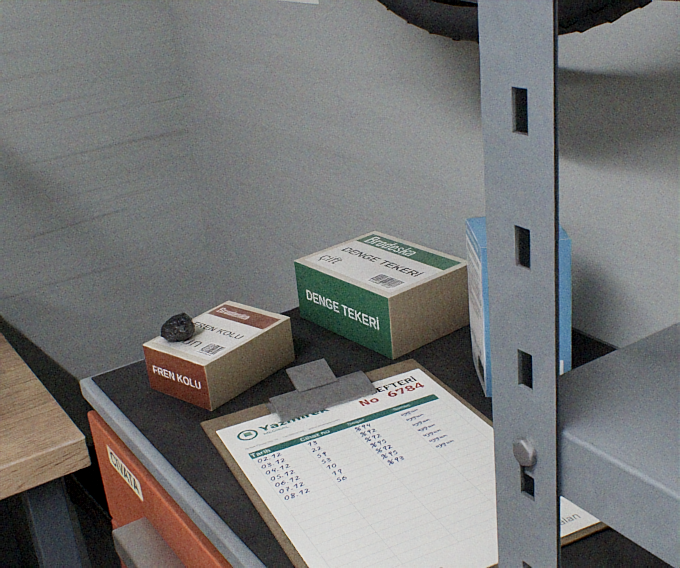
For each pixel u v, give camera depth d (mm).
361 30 1198
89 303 1753
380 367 966
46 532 1158
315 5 1272
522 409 373
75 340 1759
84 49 1619
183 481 815
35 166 1630
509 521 403
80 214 1696
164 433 885
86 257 1725
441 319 1009
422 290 979
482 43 332
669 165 852
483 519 720
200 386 911
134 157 1721
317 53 1303
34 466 1072
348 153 1309
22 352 1710
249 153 1573
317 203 1425
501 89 330
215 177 1720
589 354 952
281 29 1367
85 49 1620
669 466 334
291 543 716
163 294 1830
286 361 986
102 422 974
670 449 343
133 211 1749
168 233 1800
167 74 1711
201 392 914
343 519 735
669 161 851
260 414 895
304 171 1430
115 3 1626
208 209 1791
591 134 921
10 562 1732
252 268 1696
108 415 938
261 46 1432
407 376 935
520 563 405
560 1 683
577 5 674
